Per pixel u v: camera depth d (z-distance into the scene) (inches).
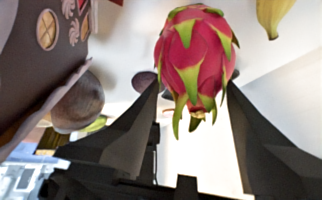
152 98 4.35
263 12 5.24
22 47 2.52
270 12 5.10
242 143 3.48
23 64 2.64
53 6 3.18
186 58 4.16
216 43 4.38
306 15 6.52
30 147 108.93
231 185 11.95
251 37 7.64
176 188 2.31
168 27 4.91
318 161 2.16
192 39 4.19
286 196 2.08
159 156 25.92
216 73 4.51
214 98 4.55
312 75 8.81
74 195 2.08
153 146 11.88
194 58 4.09
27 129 2.78
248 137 3.14
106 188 2.94
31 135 16.02
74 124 8.46
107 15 6.63
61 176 3.06
